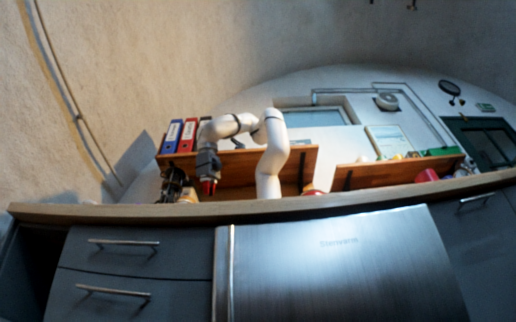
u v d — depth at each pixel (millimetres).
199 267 531
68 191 1013
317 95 2093
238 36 1841
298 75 2367
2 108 615
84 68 977
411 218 533
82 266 521
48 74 797
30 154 775
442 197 600
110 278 505
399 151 1522
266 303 433
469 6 1776
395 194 588
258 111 1960
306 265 483
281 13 1930
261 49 2060
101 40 1020
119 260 540
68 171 1010
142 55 1297
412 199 589
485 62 2047
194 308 463
